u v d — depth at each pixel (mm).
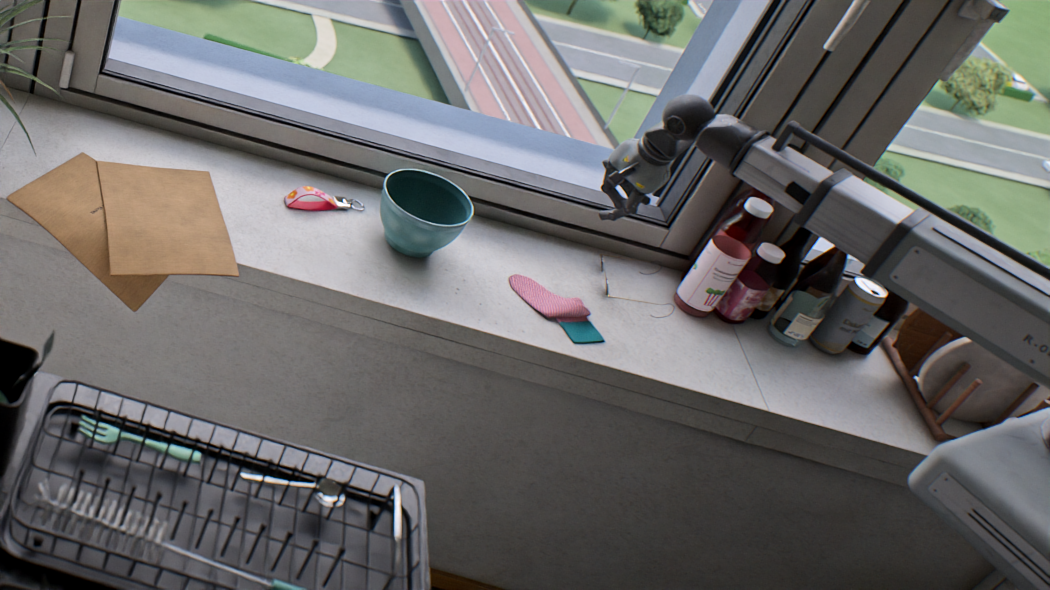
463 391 1863
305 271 1795
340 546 1099
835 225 1475
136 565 1033
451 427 1914
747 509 1888
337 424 1963
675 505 1915
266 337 1881
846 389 1825
